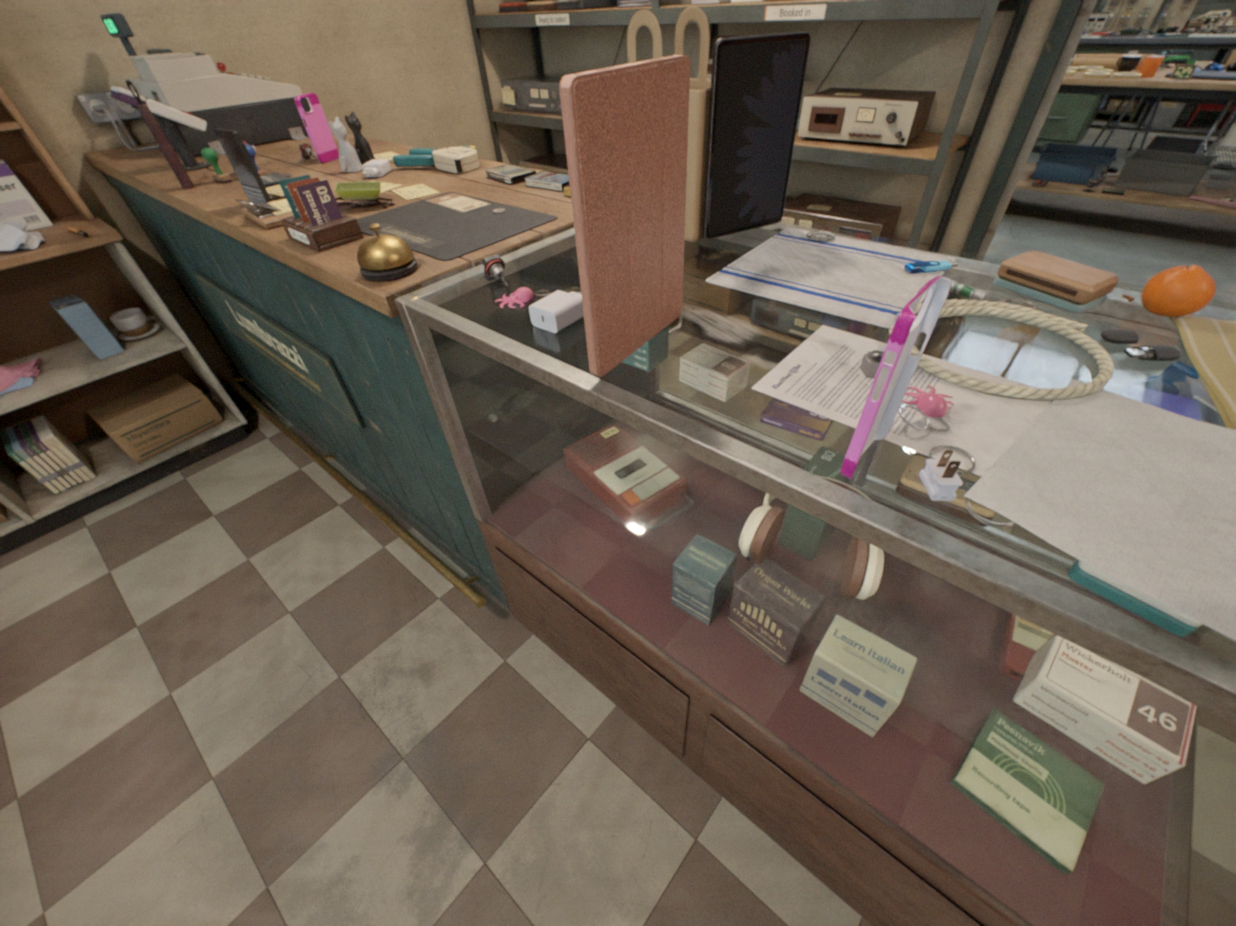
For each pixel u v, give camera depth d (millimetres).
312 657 1345
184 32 1687
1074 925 566
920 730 719
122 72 1623
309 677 1305
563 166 2577
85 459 1817
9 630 1442
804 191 2168
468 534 1211
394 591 1488
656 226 522
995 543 948
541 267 923
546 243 876
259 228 976
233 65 1807
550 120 2343
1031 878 597
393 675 1300
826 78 1901
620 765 1127
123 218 1759
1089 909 575
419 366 806
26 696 1297
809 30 1855
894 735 716
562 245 896
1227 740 1116
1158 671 310
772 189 832
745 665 799
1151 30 4257
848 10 1455
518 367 608
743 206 825
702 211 812
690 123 725
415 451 1118
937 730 718
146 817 1089
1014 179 1748
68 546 1667
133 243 1804
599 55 2432
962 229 1883
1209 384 486
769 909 940
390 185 1173
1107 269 2910
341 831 1056
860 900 815
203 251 1386
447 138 2474
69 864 1033
